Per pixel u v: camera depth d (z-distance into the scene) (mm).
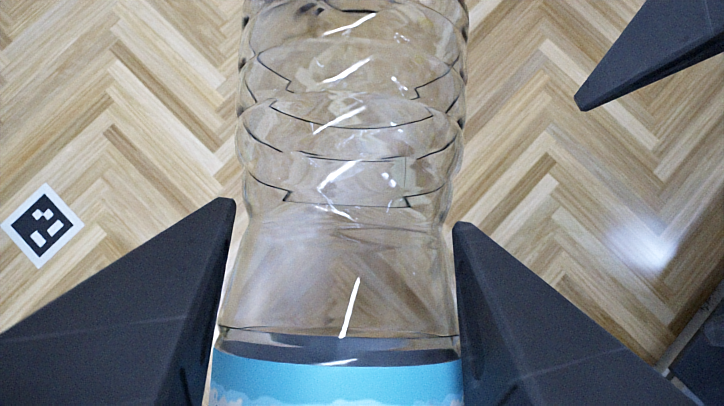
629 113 349
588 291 330
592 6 360
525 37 354
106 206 325
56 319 66
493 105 346
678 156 346
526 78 349
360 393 91
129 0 347
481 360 89
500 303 85
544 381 70
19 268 318
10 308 314
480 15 355
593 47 355
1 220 321
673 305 330
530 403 68
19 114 332
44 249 320
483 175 338
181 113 336
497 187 337
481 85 347
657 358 325
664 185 342
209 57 343
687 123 350
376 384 92
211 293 84
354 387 91
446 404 101
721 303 288
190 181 330
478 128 343
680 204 341
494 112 345
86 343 63
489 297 87
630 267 333
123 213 325
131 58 341
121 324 67
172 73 340
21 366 58
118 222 324
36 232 321
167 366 62
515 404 74
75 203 325
